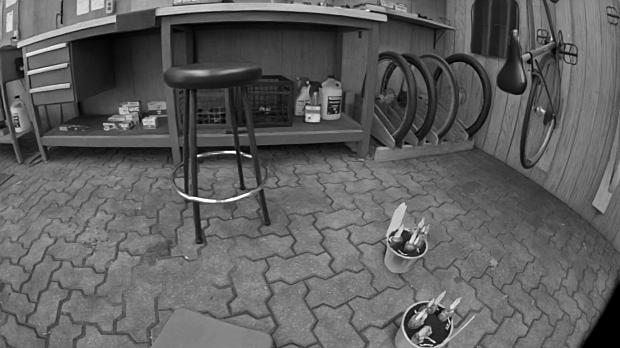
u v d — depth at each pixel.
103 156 1.404
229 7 1.053
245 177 1.258
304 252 0.760
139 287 0.551
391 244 0.612
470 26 1.486
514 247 0.522
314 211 0.980
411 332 0.327
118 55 1.635
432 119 1.233
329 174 1.282
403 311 0.467
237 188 1.155
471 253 0.593
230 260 0.714
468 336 0.295
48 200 0.848
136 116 1.462
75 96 1.136
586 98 0.439
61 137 1.187
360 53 1.837
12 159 1.158
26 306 0.296
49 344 0.228
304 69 1.837
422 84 1.981
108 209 0.895
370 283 0.596
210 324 0.448
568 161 0.594
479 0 1.277
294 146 1.659
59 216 0.766
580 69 0.466
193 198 0.727
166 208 0.963
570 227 0.395
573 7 0.397
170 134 1.249
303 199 1.067
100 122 1.501
